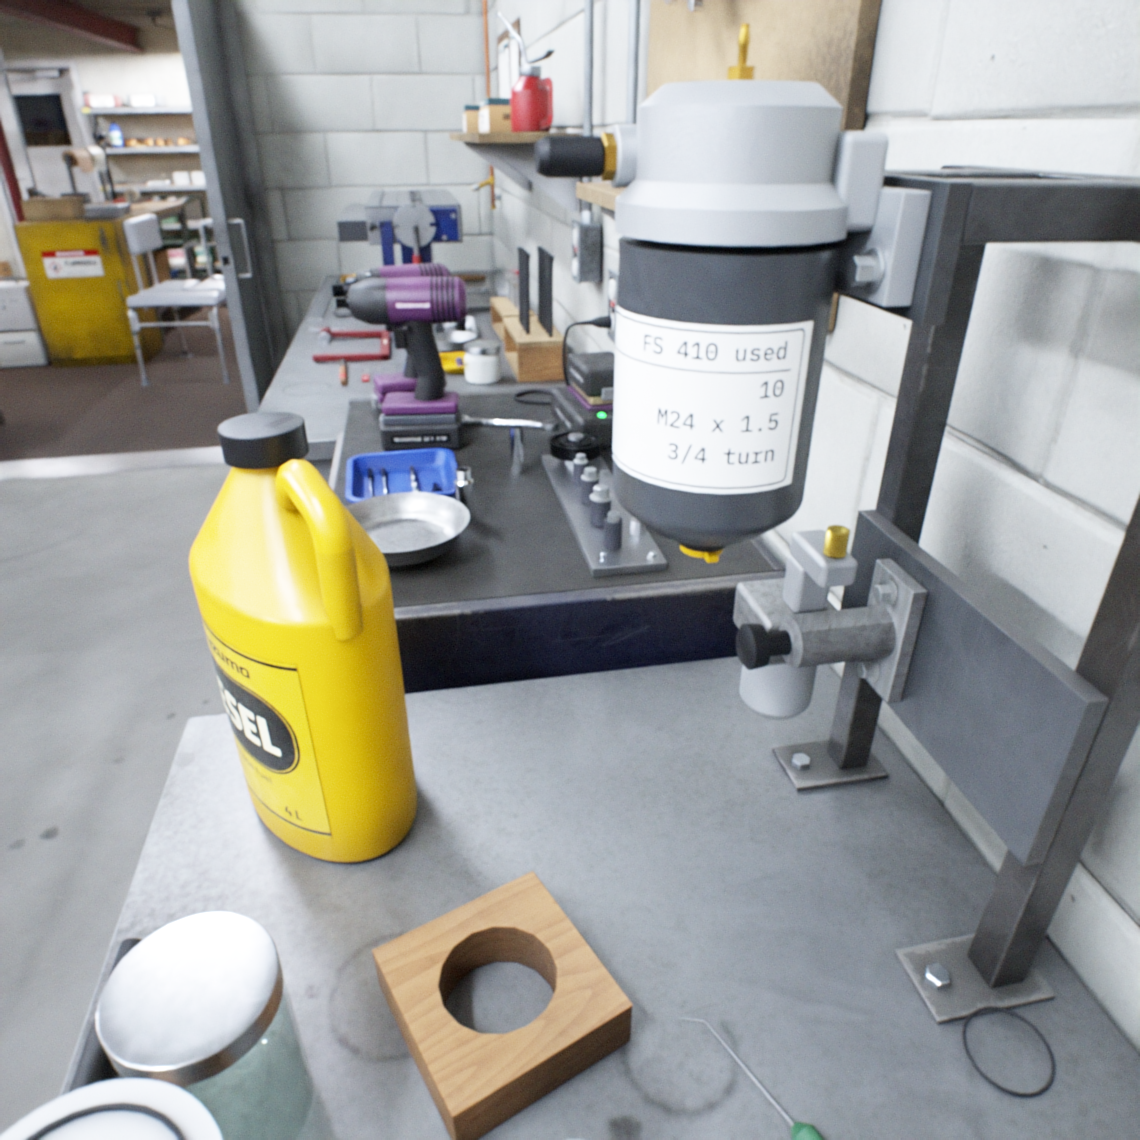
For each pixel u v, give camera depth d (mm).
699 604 822
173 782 640
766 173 290
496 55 2860
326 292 2789
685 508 351
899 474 527
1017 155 486
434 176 3344
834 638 500
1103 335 437
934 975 480
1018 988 477
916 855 574
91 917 1567
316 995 481
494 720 709
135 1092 278
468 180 3375
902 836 590
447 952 469
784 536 869
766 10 750
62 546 2990
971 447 560
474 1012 472
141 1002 361
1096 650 378
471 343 1791
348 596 464
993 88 499
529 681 759
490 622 785
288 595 474
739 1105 425
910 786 636
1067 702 383
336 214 3343
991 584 548
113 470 3658
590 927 524
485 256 3532
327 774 525
